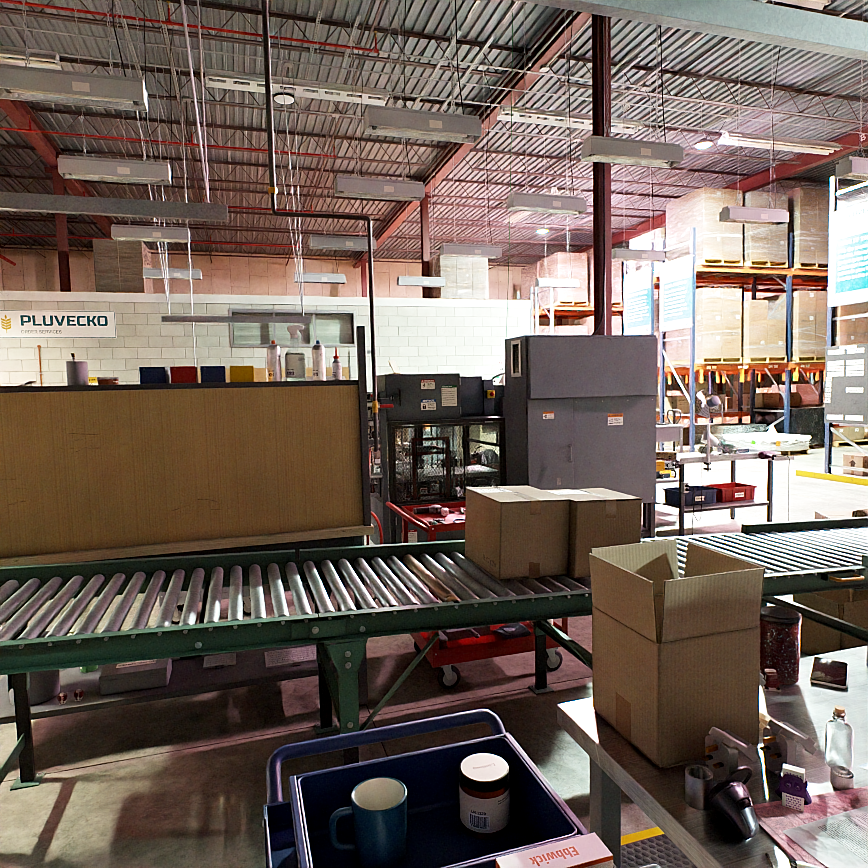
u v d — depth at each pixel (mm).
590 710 1253
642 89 9198
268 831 967
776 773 1012
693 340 13119
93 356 11224
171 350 11594
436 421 5274
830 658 1459
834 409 10070
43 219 16771
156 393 2728
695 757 1076
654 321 14596
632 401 5456
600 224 7361
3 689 2901
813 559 2961
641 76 9874
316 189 14963
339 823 1013
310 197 14319
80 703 2749
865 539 3434
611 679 1181
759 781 1017
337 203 16031
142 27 7485
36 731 2946
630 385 5388
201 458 2799
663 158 4861
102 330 11236
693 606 1049
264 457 2879
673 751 1061
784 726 1033
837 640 3353
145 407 2719
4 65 3597
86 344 11179
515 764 1047
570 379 5216
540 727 2869
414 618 2256
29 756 2545
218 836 2214
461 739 2787
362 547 2890
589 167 13928
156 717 3047
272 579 2534
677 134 12247
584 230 19465
